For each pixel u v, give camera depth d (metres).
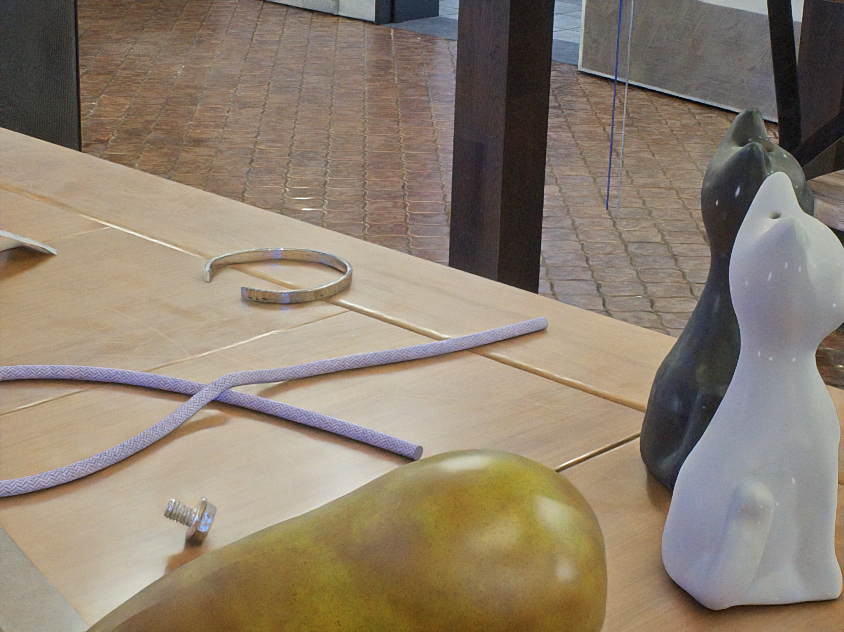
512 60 2.265
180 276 0.742
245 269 0.756
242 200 3.621
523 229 2.366
